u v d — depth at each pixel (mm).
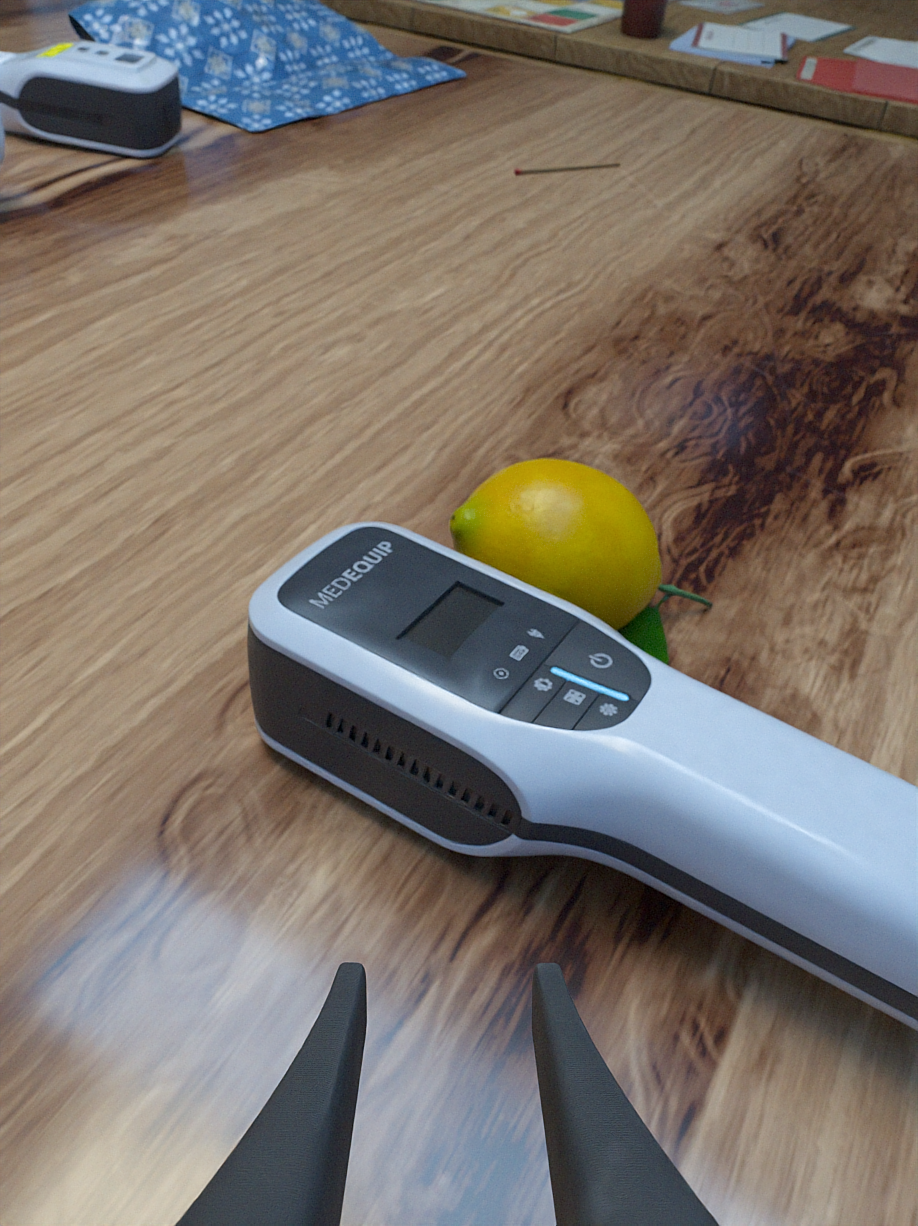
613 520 320
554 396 494
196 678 328
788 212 735
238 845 281
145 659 333
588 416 481
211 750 306
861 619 381
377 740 270
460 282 589
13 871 269
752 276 634
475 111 870
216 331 516
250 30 871
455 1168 222
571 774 242
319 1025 118
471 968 258
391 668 259
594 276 613
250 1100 229
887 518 435
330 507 407
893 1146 233
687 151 832
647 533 332
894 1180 227
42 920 259
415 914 269
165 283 555
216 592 362
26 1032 237
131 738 307
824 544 416
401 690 255
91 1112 224
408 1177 220
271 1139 97
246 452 433
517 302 574
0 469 408
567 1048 114
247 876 274
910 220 744
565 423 474
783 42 1166
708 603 374
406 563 292
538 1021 126
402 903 271
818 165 832
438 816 269
